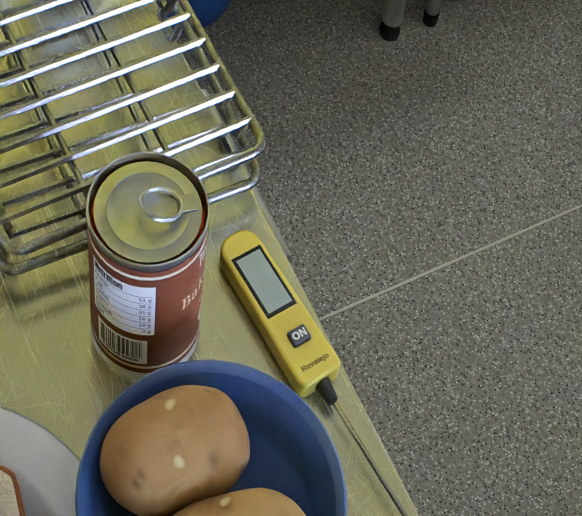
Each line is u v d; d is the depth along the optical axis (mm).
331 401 803
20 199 843
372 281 1979
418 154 2111
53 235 806
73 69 926
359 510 780
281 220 2017
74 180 855
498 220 2062
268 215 1022
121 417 714
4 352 808
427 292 1979
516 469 1846
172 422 706
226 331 832
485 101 2183
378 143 2114
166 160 757
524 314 1978
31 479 750
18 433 760
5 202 839
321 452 738
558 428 1886
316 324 842
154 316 756
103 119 907
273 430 760
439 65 2212
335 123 2125
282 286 833
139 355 788
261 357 825
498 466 1845
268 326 819
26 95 884
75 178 855
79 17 951
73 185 876
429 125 2144
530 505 1820
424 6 2277
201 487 704
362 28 2236
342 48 2208
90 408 795
